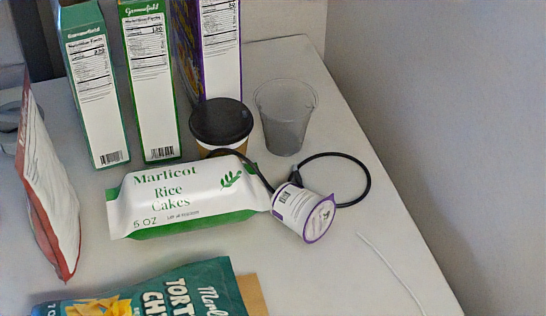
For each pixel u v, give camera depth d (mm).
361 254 861
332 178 955
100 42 804
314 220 846
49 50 2310
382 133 1088
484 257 826
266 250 863
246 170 894
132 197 808
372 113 1114
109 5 1076
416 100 935
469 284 881
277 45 1180
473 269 862
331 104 1069
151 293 727
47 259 808
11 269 828
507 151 726
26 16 1807
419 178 980
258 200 866
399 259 856
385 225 896
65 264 804
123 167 963
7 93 1079
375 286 826
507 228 757
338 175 960
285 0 1181
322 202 842
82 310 707
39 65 1941
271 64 1140
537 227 693
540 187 674
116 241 867
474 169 810
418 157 968
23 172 671
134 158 976
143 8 775
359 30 1090
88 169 958
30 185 683
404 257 858
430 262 853
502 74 704
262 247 867
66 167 960
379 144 1111
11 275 821
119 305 707
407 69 942
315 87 1099
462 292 907
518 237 736
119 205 849
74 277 824
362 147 1001
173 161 973
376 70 1057
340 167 971
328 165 974
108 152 936
